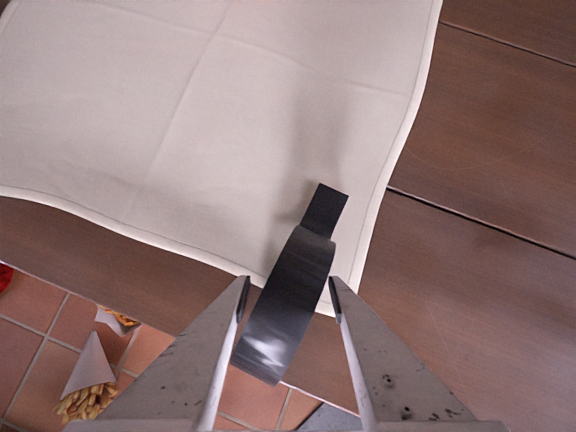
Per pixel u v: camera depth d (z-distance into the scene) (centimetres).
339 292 13.7
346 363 20.3
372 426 7.8
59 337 90.9
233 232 21.9
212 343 10.2
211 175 22.8
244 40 25.1
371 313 12.1
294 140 23.4
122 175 22.8
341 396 19.9
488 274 21.5
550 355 20.4
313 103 24.0
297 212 22.2
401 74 24.5
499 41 25.3
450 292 21.2
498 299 21.2
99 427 6.9
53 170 22.8
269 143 23.3
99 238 21.9
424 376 8.8
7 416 86.8
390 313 20.9
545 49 25.0
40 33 25.1
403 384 8.5
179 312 20.9
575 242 21.9
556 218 22.3
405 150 23.3
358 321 11.5
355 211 22.2
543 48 25.1
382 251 21.8
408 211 22.4
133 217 22.1
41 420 86.5
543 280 21.4
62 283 21.3
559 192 22.7
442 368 20.3
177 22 25.4
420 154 23.2
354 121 23.7
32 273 21.4
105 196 22.4
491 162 23.1
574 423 19.7
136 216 22.1
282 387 88.4
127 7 25.7
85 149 23.2
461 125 23.7
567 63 24.9
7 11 25.4
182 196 22.5
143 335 91.0
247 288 14.4
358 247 21.7
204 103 24.0
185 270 21.5
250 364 13.6
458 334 20.7
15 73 24.4
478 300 21.1
